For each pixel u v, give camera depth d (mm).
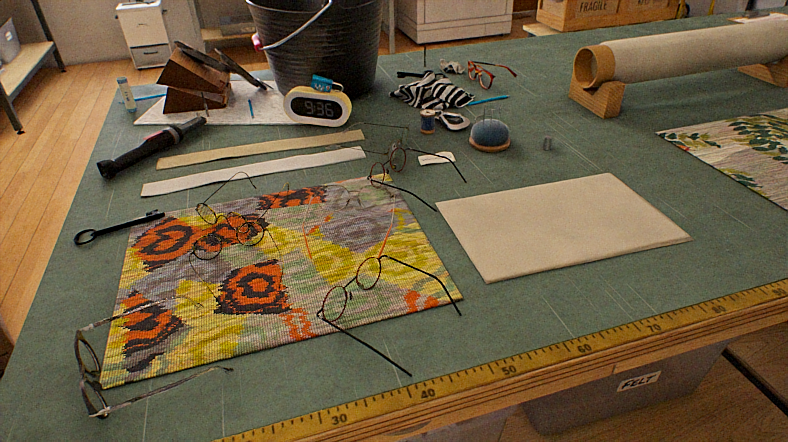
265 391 571
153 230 828
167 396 569
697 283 697
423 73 1375
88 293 712
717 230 793
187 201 903
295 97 1118
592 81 1174
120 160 983
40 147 3140
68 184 2758
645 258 743
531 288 697
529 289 696
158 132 1052
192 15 3842
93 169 1009
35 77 4224
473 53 1553
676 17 4970
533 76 1375
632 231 792
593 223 813
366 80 1261
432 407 562
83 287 723
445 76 1393
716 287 689
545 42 1626
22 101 3785
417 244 780
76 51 4428
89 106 3669
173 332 644
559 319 649
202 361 605
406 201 884
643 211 834
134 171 998
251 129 1144
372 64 1258
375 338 631
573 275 717
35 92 3934
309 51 1143
